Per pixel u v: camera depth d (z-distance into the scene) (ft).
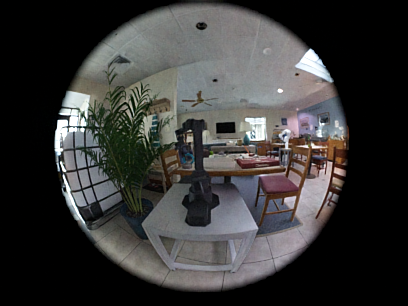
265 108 15.928
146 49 3.532
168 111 6.199
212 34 3.098
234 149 7.445
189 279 0.856
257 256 1.288
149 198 4.683
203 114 19.257
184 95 11.521
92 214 1.547
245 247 0.879
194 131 1.556
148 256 1.361
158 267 1.081
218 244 2.034
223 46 4.028
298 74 4.644
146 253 1.446
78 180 1.448
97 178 2.302
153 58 4.530
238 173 1.912
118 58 3.335
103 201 2.305
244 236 0.872
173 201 1.651
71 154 1.305
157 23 1.914
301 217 1.943
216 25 2.437
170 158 6.400
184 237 0.923
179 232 0.920
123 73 4.978
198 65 6.063
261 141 17.092
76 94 2.780
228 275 0.919
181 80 8.073
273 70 5.406
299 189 2.001
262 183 2.963
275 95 9.981
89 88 3.742
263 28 1.953
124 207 2.201
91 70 2.735
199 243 2.118
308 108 10.615
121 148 1.577
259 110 16.754
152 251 1.583
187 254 1.680
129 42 2.476
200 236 0.899
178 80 7.991
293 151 2.914
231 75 7.322
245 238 0.894
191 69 6.509
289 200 3.279
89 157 2.062
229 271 1.038
